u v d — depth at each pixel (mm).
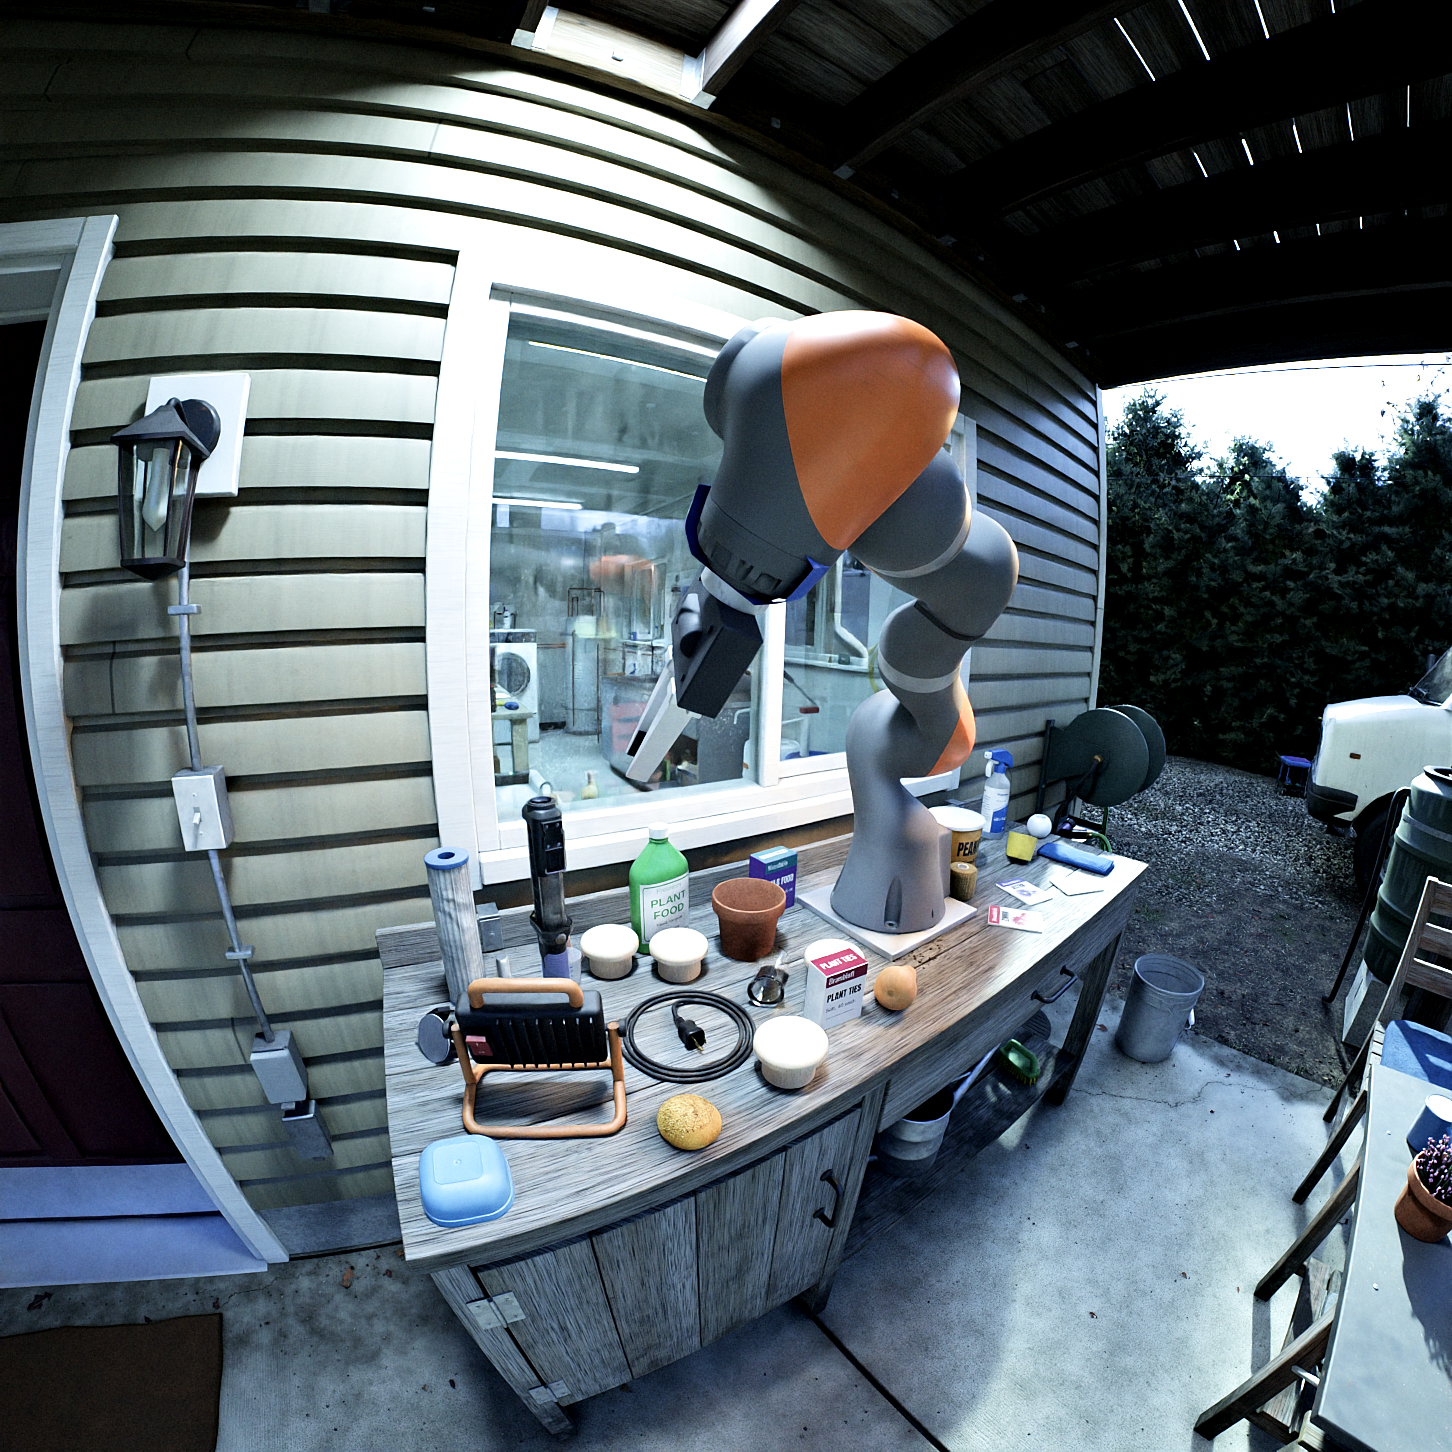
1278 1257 602
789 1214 622
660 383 2393
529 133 692
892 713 953
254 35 330
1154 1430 359
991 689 1672
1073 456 1878
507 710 3085
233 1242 635
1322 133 477
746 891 982
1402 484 3692
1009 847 1295
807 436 293
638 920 891
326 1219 742
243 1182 640
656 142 831
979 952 909
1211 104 512
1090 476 1949
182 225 412
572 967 778
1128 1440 360
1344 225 691
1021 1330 676
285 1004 707
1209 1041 1469
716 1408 571
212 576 600
